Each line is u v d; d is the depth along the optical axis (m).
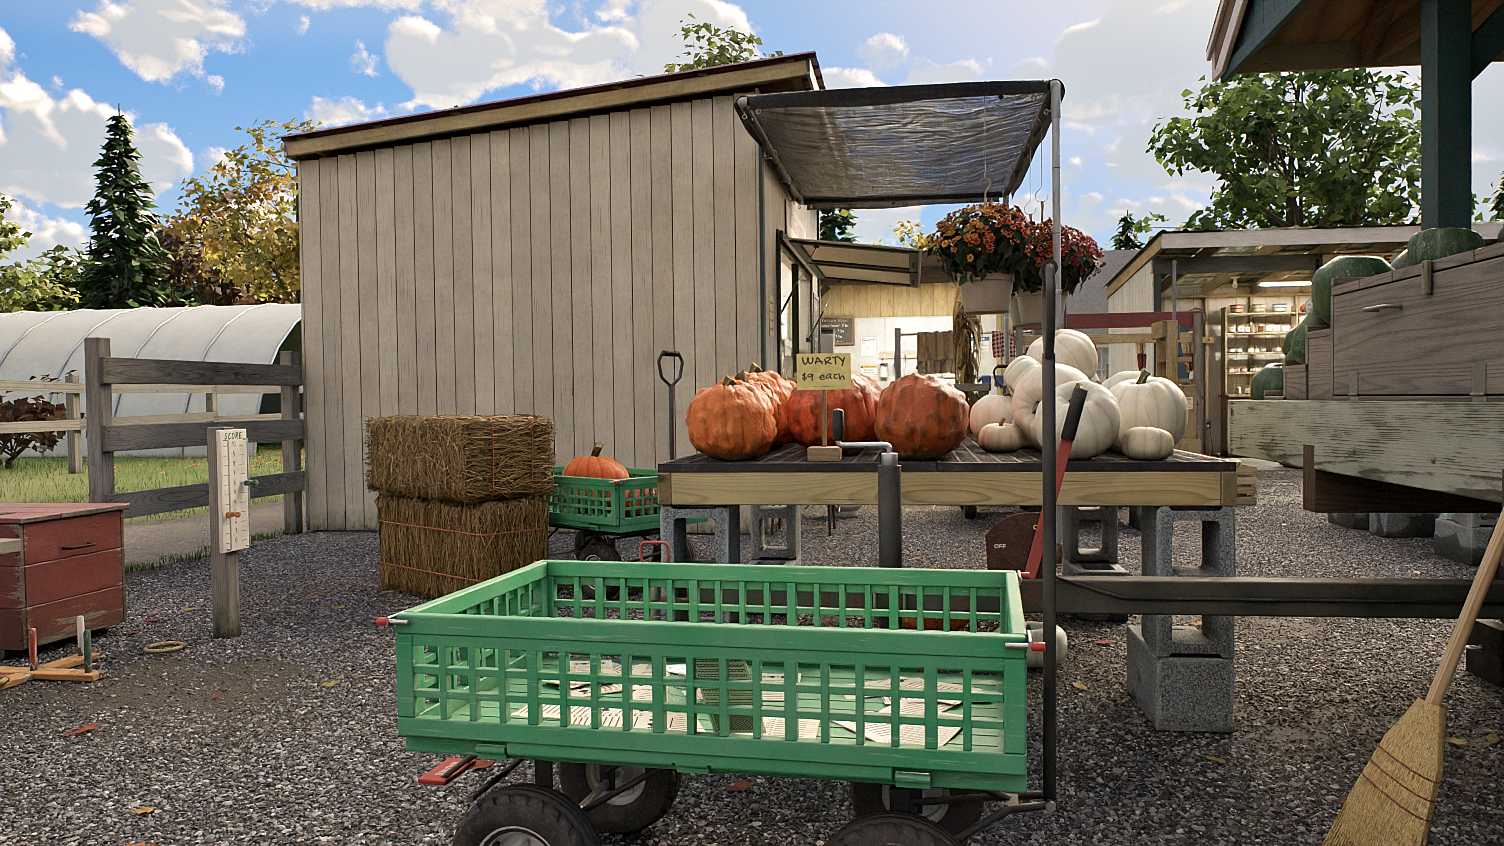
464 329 7.067
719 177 6.773
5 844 2.106
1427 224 2.788
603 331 6.923
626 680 1.602
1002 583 2.018
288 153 7.089
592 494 4.944
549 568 2.222
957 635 1.490
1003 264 5.312
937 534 6.785
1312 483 2.823
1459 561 5.369
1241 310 14.379
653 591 2.612
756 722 1.559
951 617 2.046
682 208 6.816
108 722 2.930
